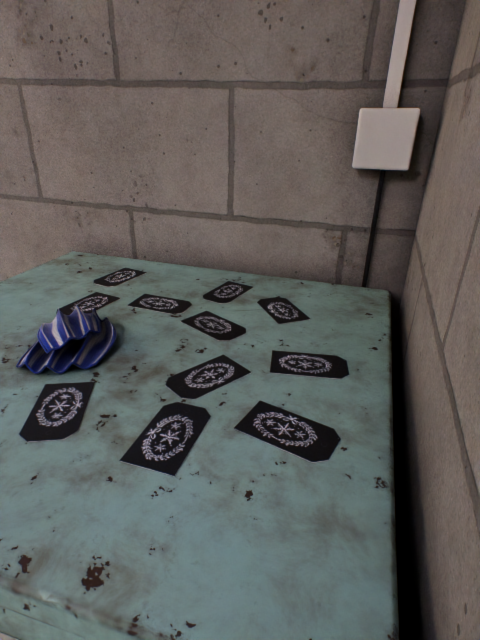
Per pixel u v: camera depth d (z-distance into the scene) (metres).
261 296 0.685
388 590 0.269
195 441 0.382
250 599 0.262
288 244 0.770
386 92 0.615
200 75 0.699
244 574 0.275
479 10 0.448
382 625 0.251
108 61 0.735
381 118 0.608
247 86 0.685
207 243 0.817
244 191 0.754
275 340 0.554
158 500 0.325
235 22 0.654
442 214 0.457
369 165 0.637
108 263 0.818
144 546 0.291
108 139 0.792
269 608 0.257
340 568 0.280
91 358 0.500
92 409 0.421
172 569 0.277
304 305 0.656
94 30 0.721
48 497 0.326
